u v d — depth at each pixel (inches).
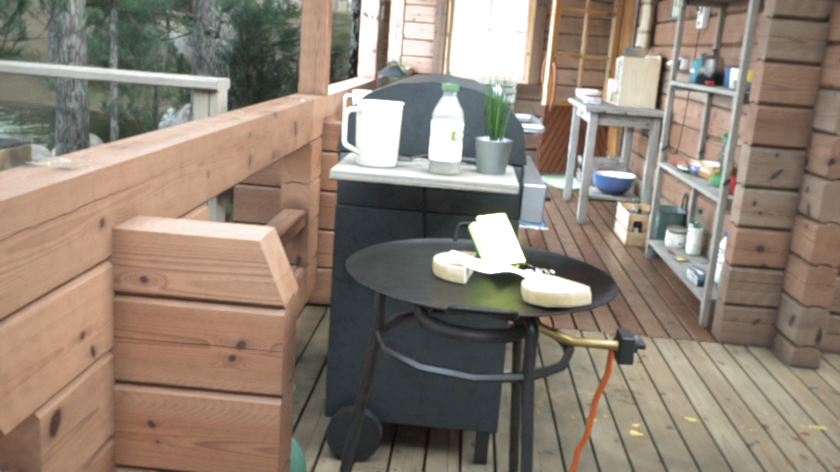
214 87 92.69
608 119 217.16
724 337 136.17
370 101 76.60
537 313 50.07
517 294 54.48
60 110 282.49
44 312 47.02
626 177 230.21
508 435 97.90
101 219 53.45
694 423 105.06
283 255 58.96
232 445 58.27
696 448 98.26
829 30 124.05
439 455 91.83
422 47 322.04
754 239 132.24
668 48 225.66
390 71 181.25
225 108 96.34
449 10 318.58
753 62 156.39
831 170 120.63
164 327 56.58
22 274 44.26
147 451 58.78
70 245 49.47
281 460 59.41
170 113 493.78
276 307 56.08
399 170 74.07
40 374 47.18
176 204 67.33
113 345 57.11
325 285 138.60
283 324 56.01
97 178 52.34
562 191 274.91
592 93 234.77
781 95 127.03
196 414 57.90
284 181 125.94
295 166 125.32
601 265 181.17
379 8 196.21
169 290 55.96
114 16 339.82
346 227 85.23
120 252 55.56
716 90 146.61
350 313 87.30
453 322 86.83
